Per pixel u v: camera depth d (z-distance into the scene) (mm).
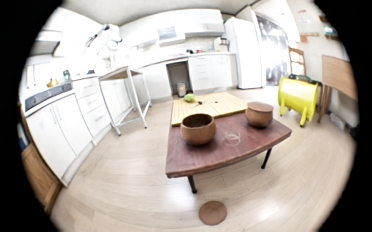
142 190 379
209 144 292
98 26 745
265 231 101
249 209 219
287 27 1100
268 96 1317
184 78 2333
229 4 1104
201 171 230
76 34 365
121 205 281
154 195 355
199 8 1395
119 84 1473
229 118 414
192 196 340
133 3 757
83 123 646
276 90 1628
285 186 221
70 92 456
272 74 1842
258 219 163
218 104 548
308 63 539
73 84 494
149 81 1753
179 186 396
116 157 624
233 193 310
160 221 236
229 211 242
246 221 178
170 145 320
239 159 232
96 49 944
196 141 259
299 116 613
